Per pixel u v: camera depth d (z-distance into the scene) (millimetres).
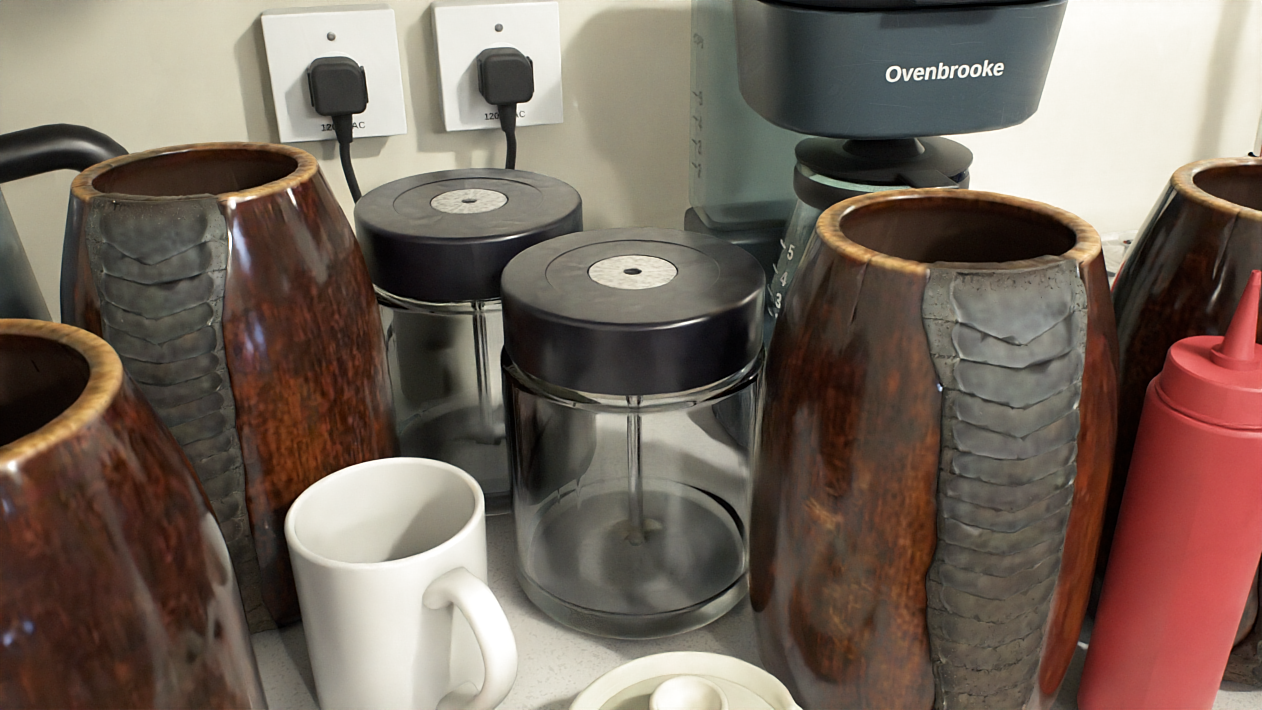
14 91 738
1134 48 939
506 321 495
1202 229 447
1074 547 421
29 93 741
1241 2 946
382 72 761
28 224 776
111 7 732
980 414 384
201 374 466
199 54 758
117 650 305
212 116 777
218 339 464
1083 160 973
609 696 445
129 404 324
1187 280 451
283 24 732
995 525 397
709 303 472
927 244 483
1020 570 407
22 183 764
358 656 448
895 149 629
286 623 538
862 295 397
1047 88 934
